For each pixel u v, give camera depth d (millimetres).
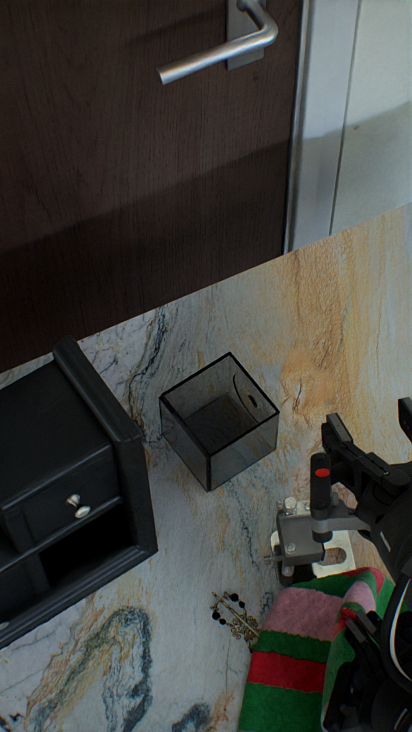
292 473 1158
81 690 1057
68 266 1391
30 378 968
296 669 1060
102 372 1212
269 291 1257
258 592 1101
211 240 1489
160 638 1081
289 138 1404
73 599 1087
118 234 1388
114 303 1500
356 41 1279
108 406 931
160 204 1379
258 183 1438
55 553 1099
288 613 1072
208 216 1444
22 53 1091
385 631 648
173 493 1149
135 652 1074
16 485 920
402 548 669
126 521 1068
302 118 1359
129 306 1522
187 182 1370
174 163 1330
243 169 1400
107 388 938
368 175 1506
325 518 719
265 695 1046
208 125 1304
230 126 1324
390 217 1302
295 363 1216
